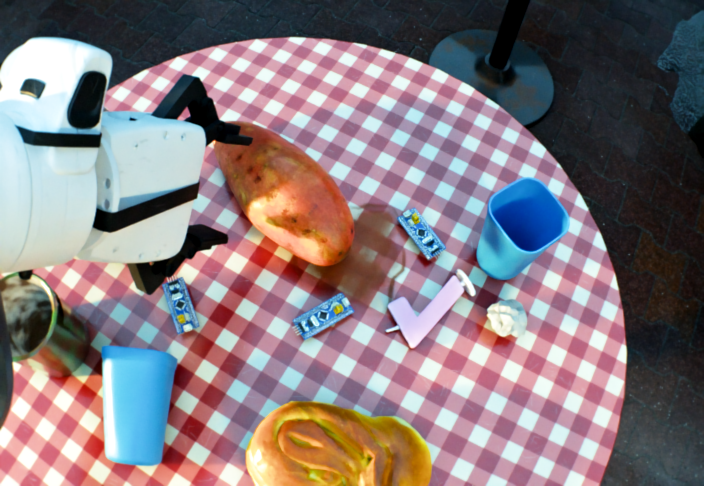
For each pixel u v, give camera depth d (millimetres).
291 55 673
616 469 1454
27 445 469
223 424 493
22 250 255
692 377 1573
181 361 516
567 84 2031
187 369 513
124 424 436
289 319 538
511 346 535
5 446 466
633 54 2134
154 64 1992
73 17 2100
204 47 2030
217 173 600
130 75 1967
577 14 2208
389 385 516
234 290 547
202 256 561
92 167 284
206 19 2092
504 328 515
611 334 542
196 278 551
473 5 2182
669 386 1561
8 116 254
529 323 545
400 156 618
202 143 396
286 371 517
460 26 2124
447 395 513
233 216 580
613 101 2012
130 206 342
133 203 344
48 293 444
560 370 526
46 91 266
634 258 1742
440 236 580
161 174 361
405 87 658
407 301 539
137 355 453
